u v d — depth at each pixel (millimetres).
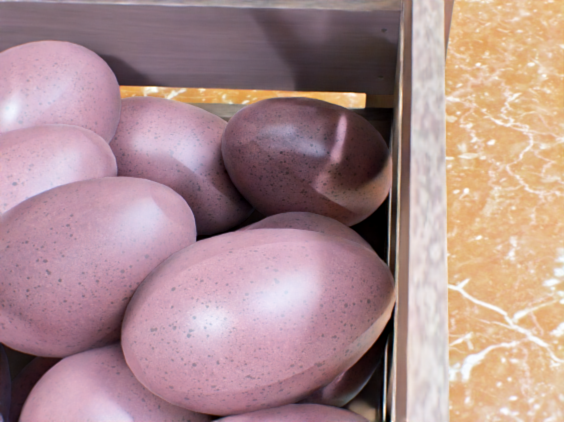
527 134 558
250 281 309
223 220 479
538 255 511
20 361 467
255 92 582
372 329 324
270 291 308
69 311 338
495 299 496
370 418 446
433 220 284
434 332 262
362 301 319
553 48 597
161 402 336
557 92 576
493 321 489
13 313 342
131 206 340
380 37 453
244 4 444
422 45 324
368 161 446
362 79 476
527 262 509
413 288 270
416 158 297
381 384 444
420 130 303
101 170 399
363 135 447
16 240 341
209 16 450
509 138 557
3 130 427
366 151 446
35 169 386
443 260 276
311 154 433
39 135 396
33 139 394
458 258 511
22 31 465
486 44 600
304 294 310
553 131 559
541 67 588
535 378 471
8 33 466
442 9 334
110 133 450
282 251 317
